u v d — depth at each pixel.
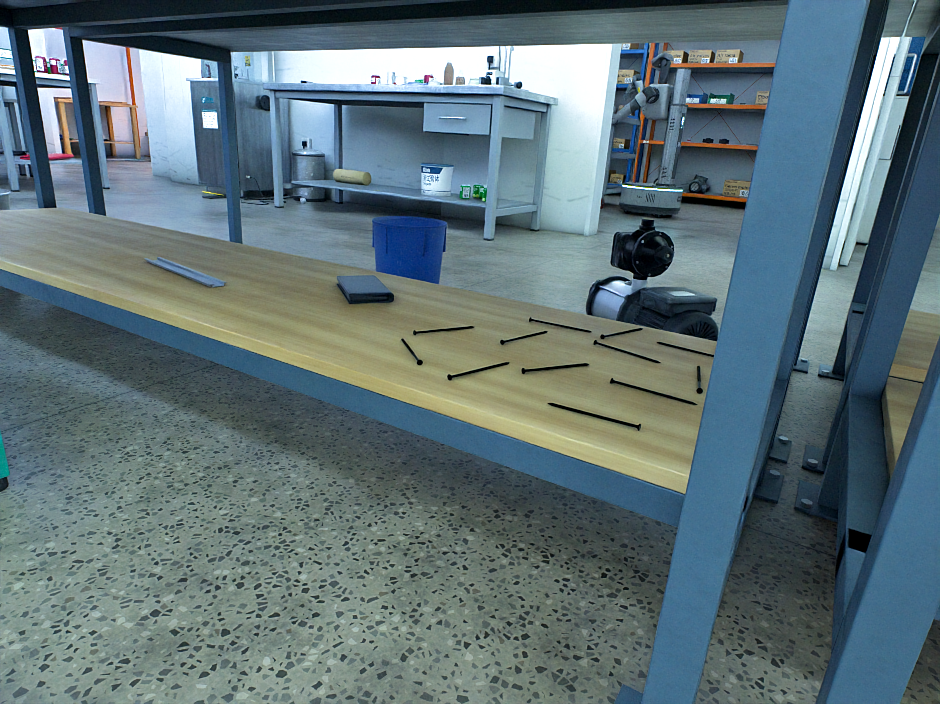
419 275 1.883
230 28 1.594
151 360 1.389
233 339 0.930
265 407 1.192
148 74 5.665
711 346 1.012
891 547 0.392
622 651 0.667
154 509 0.857
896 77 2.952
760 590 0.775
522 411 0.719
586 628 0.695
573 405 0.745
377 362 0.844
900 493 0.381
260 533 0.821
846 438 0.780
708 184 7.199
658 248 1.559
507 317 1.103
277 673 0.612
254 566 0.759
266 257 1.480
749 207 0.385
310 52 4.602
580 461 0.660
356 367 0.821
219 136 4.518
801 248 0.376
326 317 1.033
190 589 0.715
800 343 1.601
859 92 0.807
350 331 0.968
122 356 1.401
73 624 0.655
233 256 1.467
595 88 3.565
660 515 0.626
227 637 0.651
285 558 0.777
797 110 0.359
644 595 0.753
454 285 2.293
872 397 0.890
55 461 0.960
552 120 3.750
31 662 0.606
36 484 0.897
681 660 0.496
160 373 1.320
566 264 2.847
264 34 2.000
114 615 0.670
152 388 1.244
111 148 8.580
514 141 3.917
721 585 0.461
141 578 0.727
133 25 1.793
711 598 0.468
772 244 0.384
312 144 4.825
